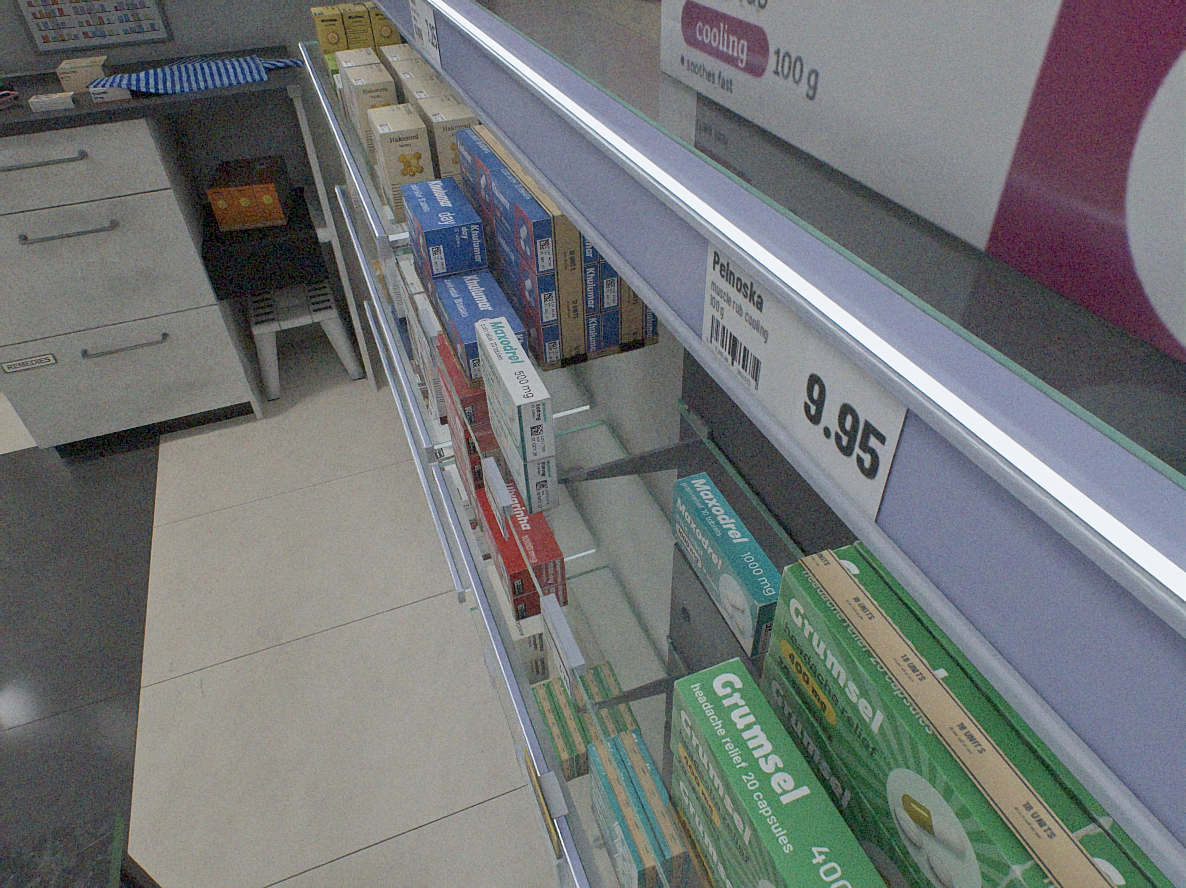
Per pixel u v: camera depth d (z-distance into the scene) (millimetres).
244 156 2240
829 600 254
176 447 2198
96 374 2013
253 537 1912
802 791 256
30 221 1755
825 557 267
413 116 849
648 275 150
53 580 1824
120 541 1916
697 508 440
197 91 1770
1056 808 201
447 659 1618
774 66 135
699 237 126
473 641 1651
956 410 80
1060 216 90
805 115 130
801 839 244
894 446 92
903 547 96
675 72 170
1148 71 77
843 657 243
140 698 1570
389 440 2191
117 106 1697
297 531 1923
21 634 1705
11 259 1786
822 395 103
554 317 603
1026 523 76
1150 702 68
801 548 489
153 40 1995
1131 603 67
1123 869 188
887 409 91
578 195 177
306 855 1322
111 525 1961
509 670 766
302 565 1835
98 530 1949
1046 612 76
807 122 130
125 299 1930
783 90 134
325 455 2148
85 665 1636
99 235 1824
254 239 2039
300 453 2159
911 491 91
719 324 126
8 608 1763
